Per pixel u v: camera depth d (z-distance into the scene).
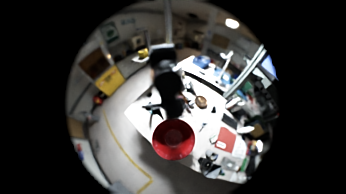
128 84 1.926
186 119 0.557
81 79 0.617
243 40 0.683
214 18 0.679
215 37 1.363
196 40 3.070
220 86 0.767
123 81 1.894
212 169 0.295
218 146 0.412
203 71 0.921
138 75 2.141
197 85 0.753
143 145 1.076
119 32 0.836
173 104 0.152
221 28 0.902
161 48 0.115
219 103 0.632
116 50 1.250
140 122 0.539
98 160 0.596
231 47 1.270
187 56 2.989
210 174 0.258
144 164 0.861
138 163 0.855
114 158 0.794
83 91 0.805
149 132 0.500
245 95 0.695
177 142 0.459
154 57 0.124
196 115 0.573
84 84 0.778
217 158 0.357
